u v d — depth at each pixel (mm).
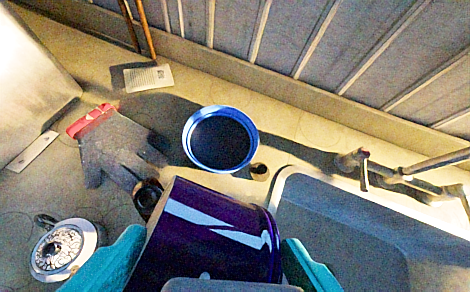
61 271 292
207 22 479
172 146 479
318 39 420
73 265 298
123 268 99
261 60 519
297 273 110
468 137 492
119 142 446
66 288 76
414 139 524
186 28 520
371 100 498
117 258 94
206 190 147
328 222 640
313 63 472
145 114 510
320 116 579
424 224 476
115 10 557
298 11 393
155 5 497
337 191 498
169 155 467
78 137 453
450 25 335
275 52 485
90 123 453
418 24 347
